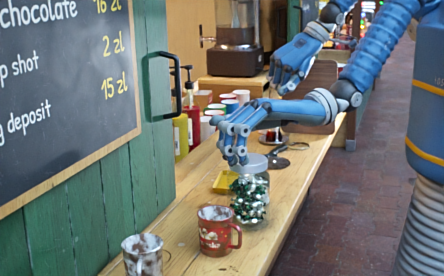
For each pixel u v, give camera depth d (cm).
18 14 81.5
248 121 115.5
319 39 177.4
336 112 125.4
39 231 92.0
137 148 123.3
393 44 128.6
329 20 177.6
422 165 188.5
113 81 108.9
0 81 79.0
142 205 127.9
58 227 97.0
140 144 124.5
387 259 295.8
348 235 323.0
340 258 298.1
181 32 376.0
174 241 125.2
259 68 266.4
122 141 114.4
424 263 193.6
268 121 125.8
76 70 96.7
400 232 325.2
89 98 101.3
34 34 85.3
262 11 289.1
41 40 87.0
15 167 83.5
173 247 122.5
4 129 80.6
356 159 448.0
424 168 187.5
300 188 152.9
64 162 95.4
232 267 113.7
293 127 202.7
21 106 83.7
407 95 657.8
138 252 109.9
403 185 393.4
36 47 85.9
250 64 263.0
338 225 336.0
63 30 92.2
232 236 118.9
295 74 175.7
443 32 178.9
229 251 118.5
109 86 107.6
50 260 95.5
